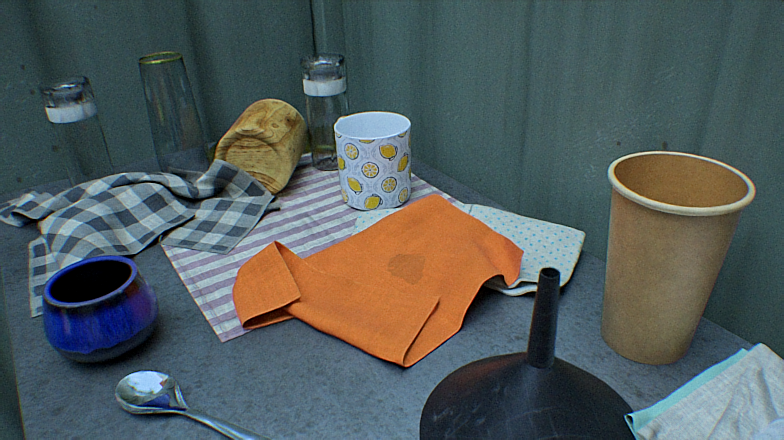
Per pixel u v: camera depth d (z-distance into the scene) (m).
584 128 0.568
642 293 0.397
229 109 0.911
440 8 0.694
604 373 0.421
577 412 0.330
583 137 0.573
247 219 0.622
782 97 0.410
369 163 0.607
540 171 0.637
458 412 0.355
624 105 0.522
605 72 0.528
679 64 0.490
